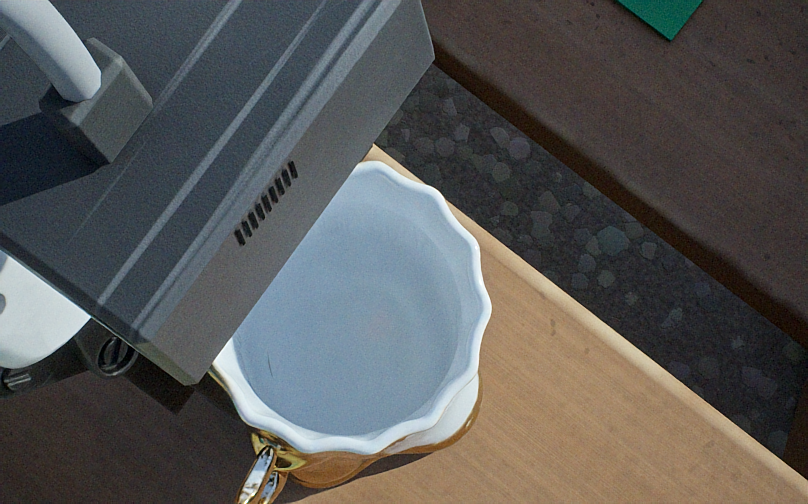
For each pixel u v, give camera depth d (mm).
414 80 280
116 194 251
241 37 255
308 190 267
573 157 770
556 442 433
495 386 435
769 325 1185
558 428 433
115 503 431
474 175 1207
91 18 258
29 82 257
